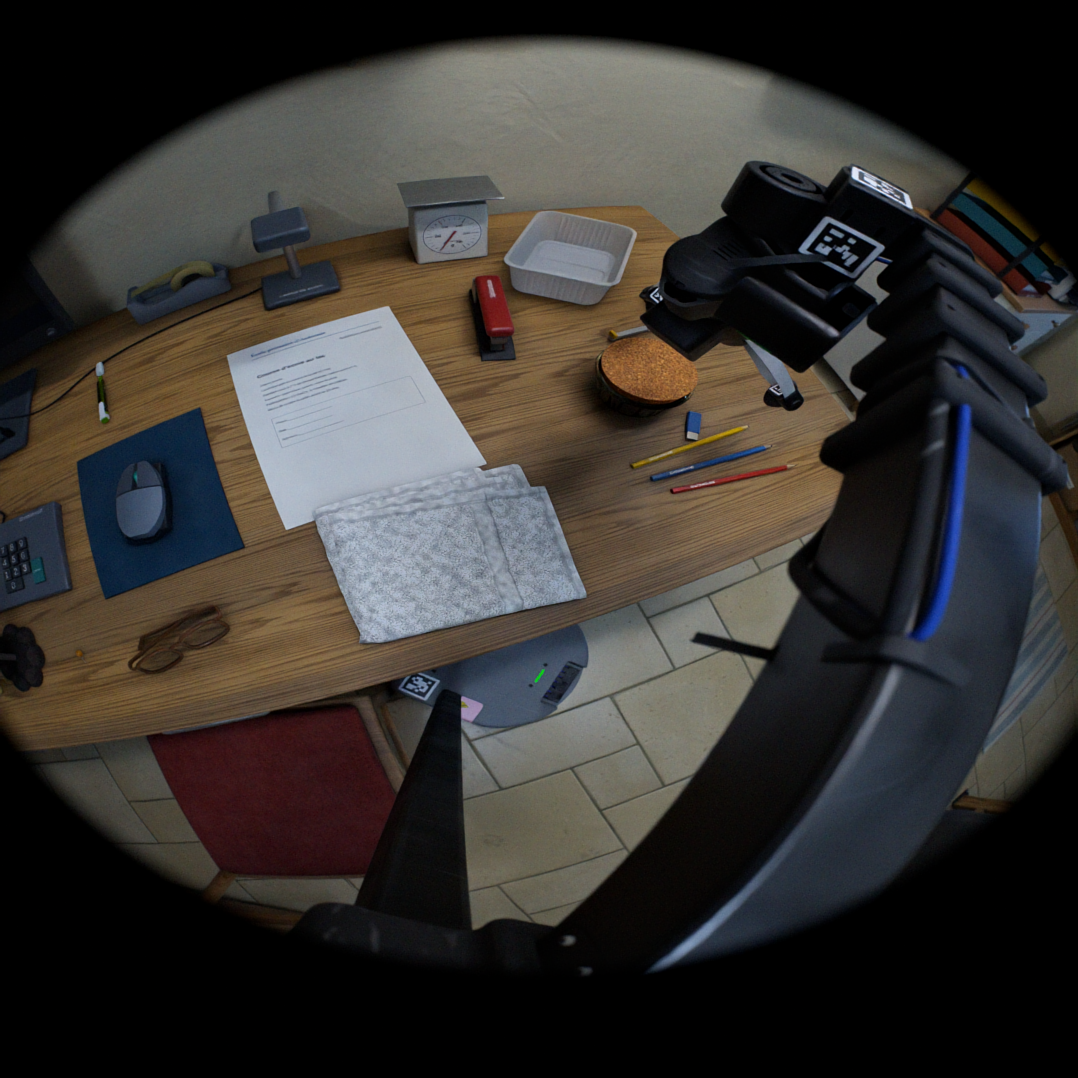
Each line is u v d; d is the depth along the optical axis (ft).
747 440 1.962
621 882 0.269
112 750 2.963
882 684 0.238
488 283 1.899
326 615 1.534
